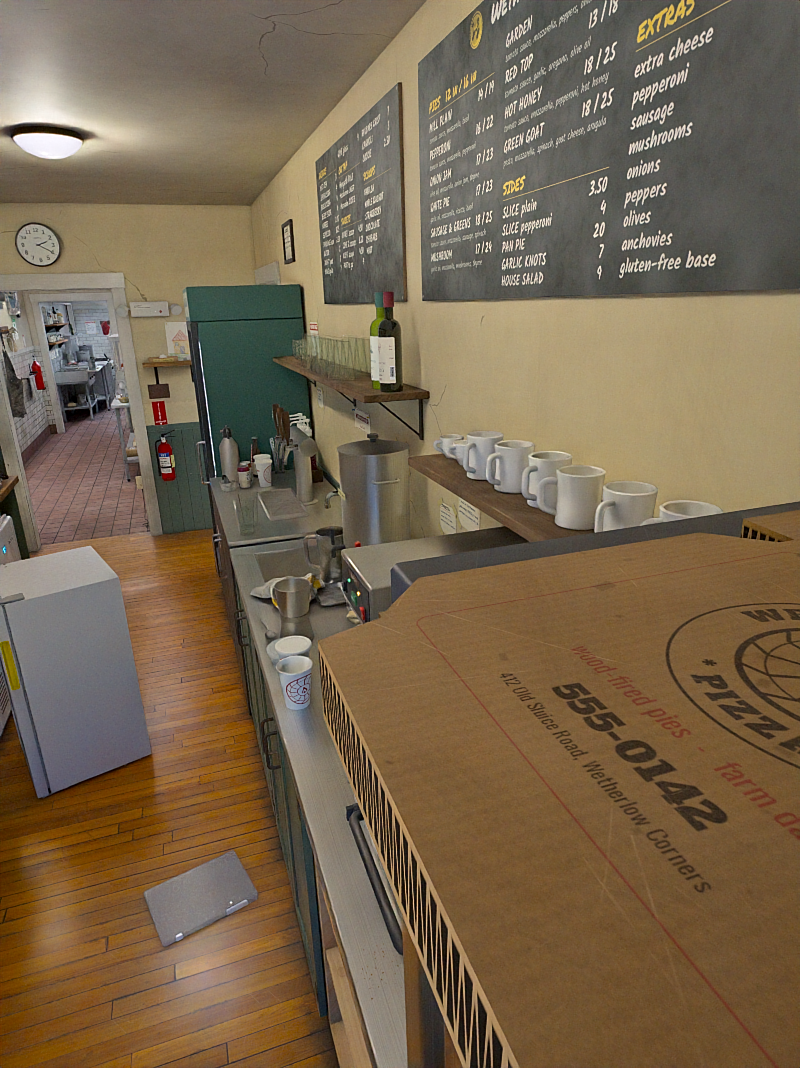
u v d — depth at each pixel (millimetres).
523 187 1417
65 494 7196
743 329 943
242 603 2525
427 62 1786
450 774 220
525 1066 136
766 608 327
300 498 3288
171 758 2913
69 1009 1878
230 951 2032
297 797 1494
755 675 271
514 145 1429
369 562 1304
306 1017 1837
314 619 2134
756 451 950
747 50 864
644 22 1027
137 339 5290
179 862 2365
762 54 844
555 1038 140
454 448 1603
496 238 1557
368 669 284
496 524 1792
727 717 245
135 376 5349
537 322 1459
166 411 5523
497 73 1455
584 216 1232
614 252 1166
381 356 2080
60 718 2647
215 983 1937
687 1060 136
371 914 1099
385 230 2283
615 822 198
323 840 1253
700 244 981
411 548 1371
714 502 1039
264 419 3889
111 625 2674
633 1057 137
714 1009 145
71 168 3693
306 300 3725
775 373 903
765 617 318
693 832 193
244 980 1943
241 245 5324
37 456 9152
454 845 191
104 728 2765
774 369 904
